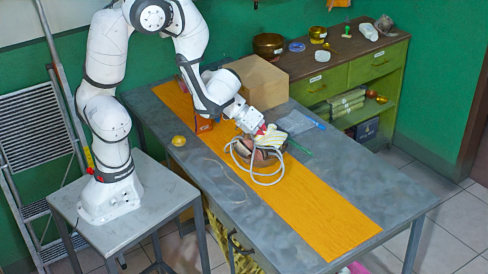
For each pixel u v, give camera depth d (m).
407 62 2.801
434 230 2.526
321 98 2.488
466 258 2.368
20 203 2.098
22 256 2.360
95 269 2.429
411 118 2.930
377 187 1.620
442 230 2.523
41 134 1.992
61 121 2.015
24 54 1.916
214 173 1.723
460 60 2.495
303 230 1.475
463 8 2.376
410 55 2.764
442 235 2.495
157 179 1.683
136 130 2.321
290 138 1.859
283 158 1.767
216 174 1.718
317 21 2.702
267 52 2.366
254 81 1.989
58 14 1.915
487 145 3.083
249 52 2.539
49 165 2.208
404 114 2.967
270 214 1.543
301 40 2.637
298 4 2.568
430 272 2.312
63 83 1.950
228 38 2.423
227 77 1.569
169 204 1.577
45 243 2.399
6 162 2.087
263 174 1.688
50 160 2.049
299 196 1.599
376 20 2.807
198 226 1.703
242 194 1.626
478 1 2.297
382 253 2.420
